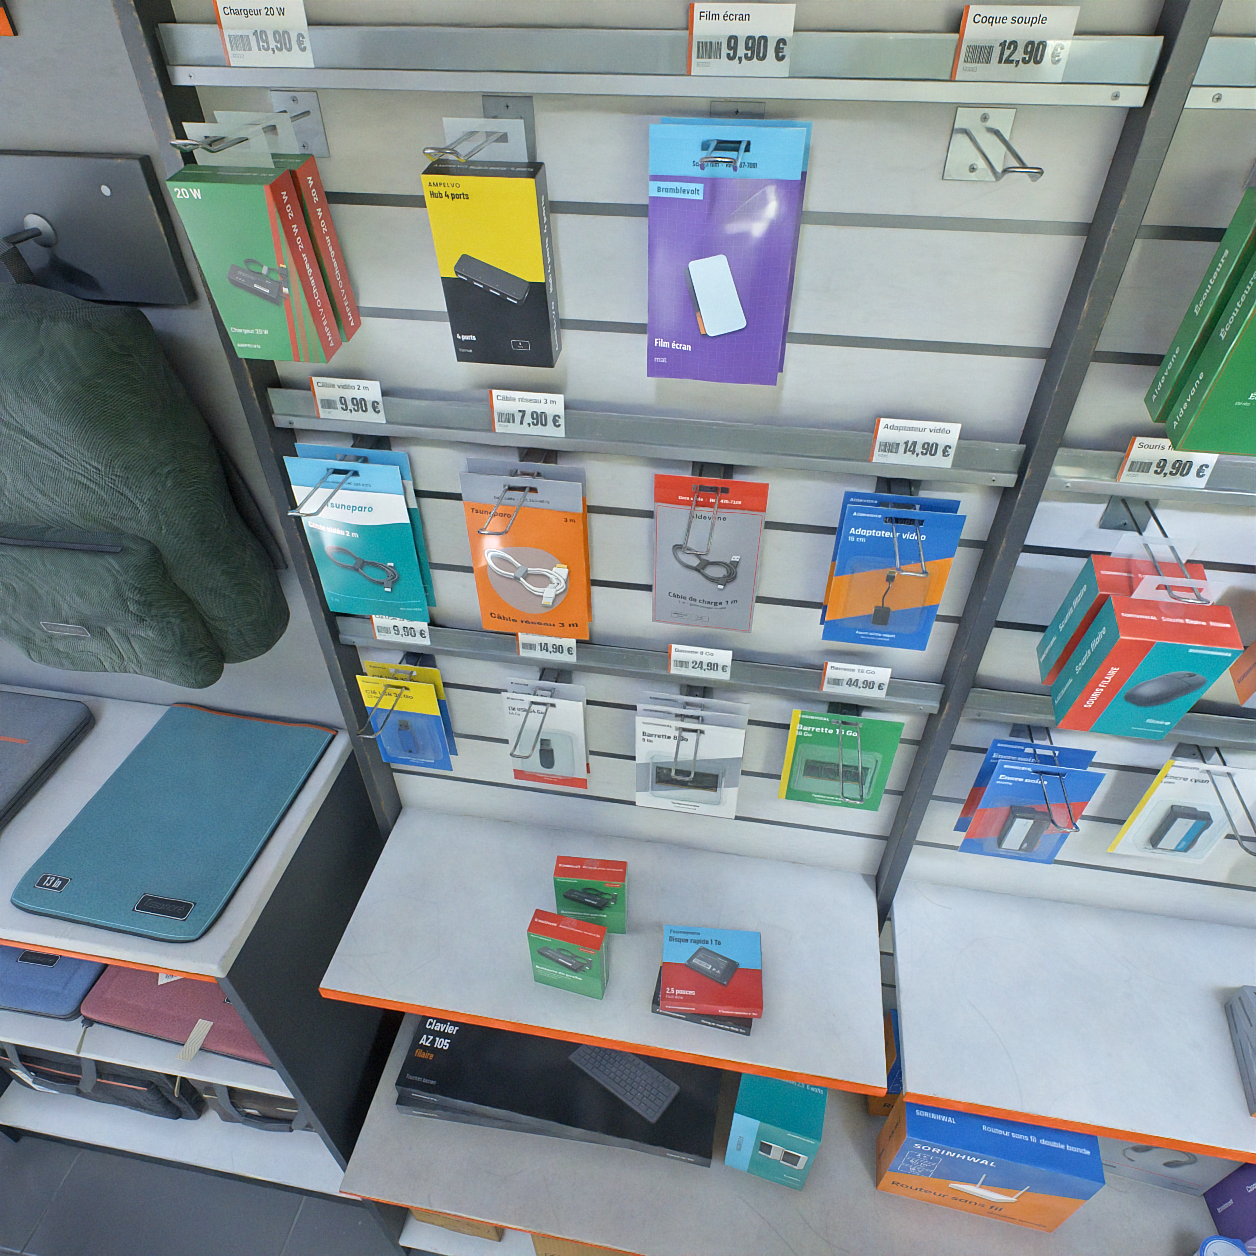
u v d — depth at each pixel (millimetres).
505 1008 980
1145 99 522
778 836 1098
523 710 927
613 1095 1197
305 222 606
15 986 1215
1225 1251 1057
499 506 753
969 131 558
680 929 1007
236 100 636
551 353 649
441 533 871
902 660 873
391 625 932
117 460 702
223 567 823
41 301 672
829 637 791
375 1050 1365
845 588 750
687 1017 961
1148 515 721
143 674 872
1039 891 1078
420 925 1061
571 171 628
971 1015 971
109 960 944
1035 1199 1070
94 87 677
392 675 946
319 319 625
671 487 742
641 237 649
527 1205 1156
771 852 1123
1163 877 1019
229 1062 1167
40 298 674
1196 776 845
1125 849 940
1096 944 1037
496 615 840
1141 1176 1163
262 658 1094
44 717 1122
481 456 802
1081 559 762
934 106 563
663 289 605
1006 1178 1049
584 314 696
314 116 632
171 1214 1507
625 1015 973
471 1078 1216
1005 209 595
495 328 642
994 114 558
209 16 603
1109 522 732
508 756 1089
